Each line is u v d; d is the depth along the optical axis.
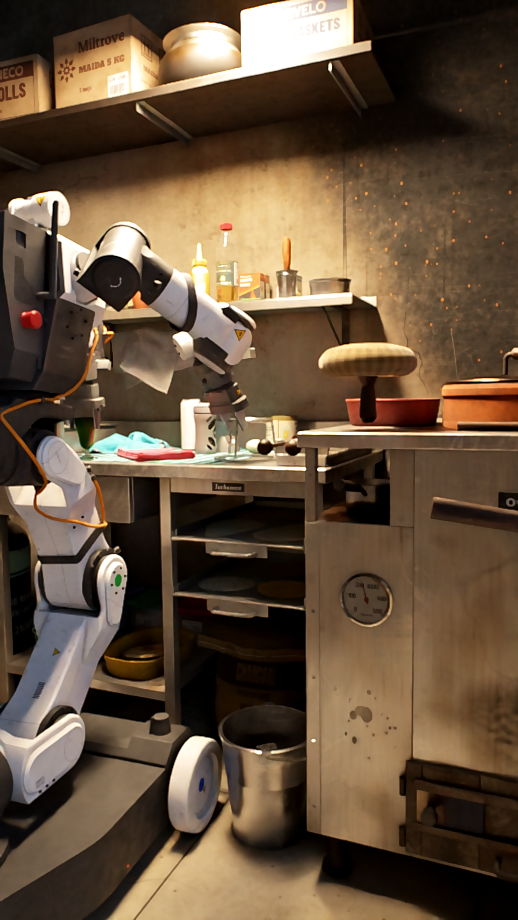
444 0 1.980
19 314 1.224
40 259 1.275
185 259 2.371
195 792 1.539
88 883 1.252
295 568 2.023
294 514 2.110
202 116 2.140
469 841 1.245
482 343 2.018
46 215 1.372
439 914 1.299
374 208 2.106
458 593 1.238
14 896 1.135
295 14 1.854
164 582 1.808
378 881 1.390
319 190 2.168
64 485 1.390
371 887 1.373
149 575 2.537
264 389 2.297
